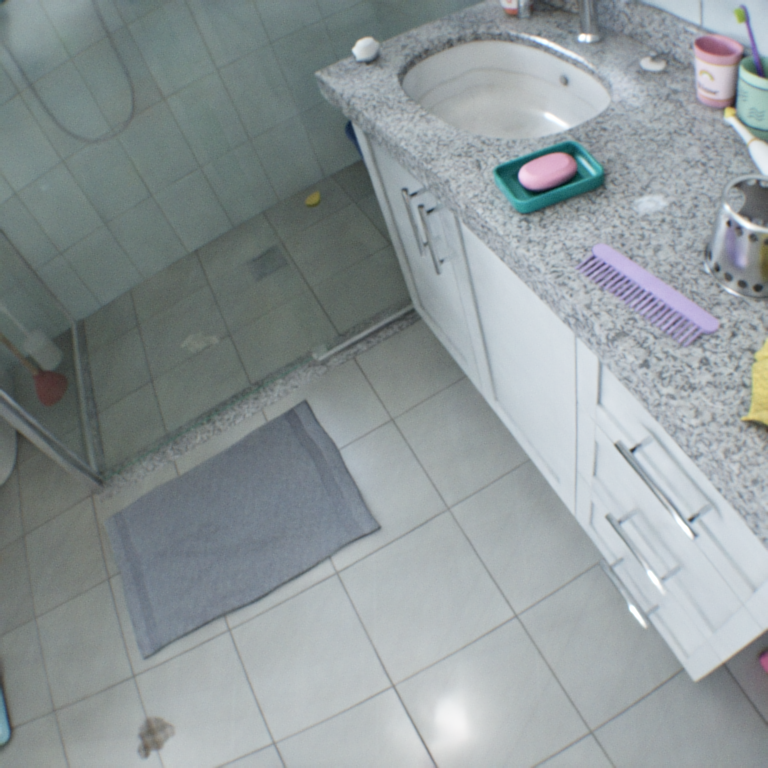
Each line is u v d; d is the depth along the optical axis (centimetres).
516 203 71.6
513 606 125.9
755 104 66.9
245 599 141.7
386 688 122.2
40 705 135.8
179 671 135.0
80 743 127.3
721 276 58.5
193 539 155.9
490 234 75.4
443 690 118.9
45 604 155.3
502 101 114.9
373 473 154.7
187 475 168.2
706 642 81.5
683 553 78.1
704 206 66.0
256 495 159.0
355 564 141.4
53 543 167.6
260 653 133.6
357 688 123.6
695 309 57.8
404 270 153.0
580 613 120.9
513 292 91.8
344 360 178.5
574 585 124.8
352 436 162.9
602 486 96.9
